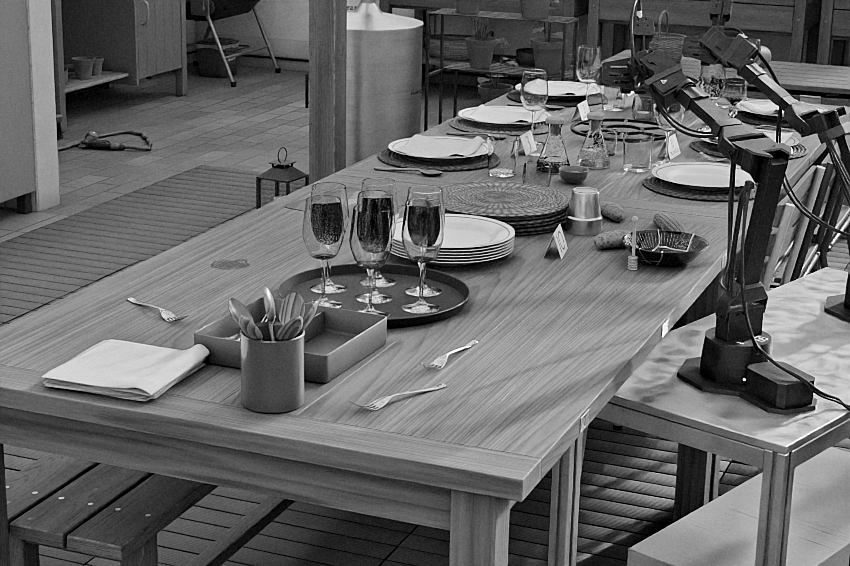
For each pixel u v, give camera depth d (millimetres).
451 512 2328
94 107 8841
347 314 2812
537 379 2638
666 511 3956
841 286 3634
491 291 3105
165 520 2828
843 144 3398
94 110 8758
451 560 2349
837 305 3464
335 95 6117
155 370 2573
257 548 3712
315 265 3253
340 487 2413
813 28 8809
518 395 2566
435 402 2529
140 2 8684
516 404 2527
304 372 2499
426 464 2300
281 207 3704
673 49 6787
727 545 3201
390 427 2425
